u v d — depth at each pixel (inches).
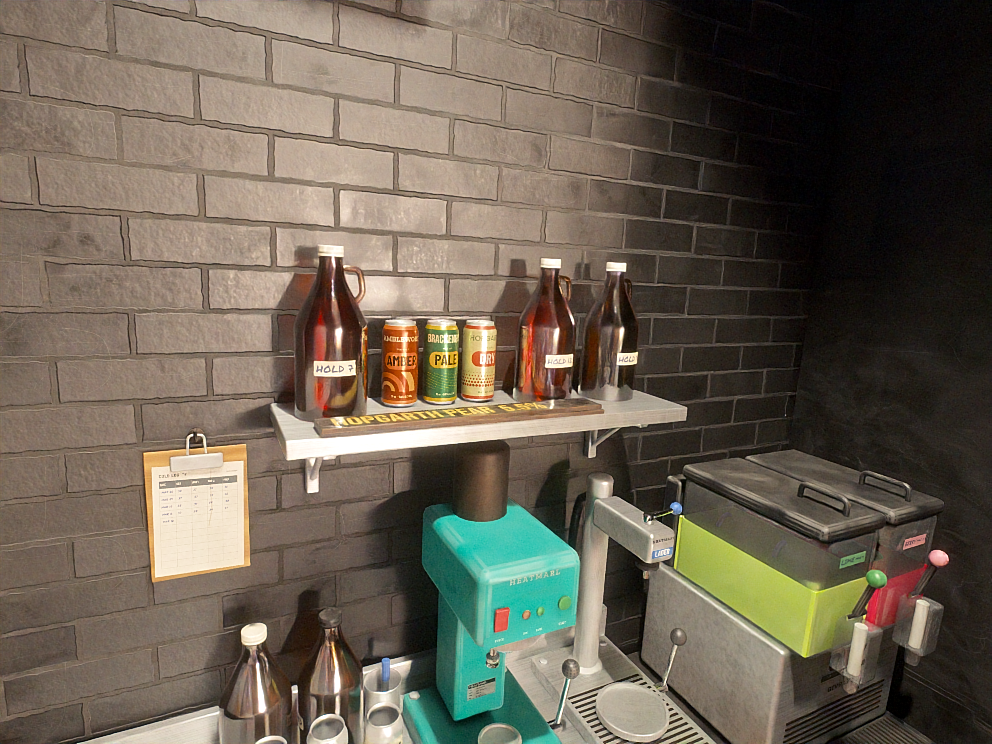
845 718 51.50
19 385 34.78
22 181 33.07
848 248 61.57
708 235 57.02
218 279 38.47
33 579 37.00
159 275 36.93
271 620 44.53
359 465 45.34
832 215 62.99
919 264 55.51
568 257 50.30
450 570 38.65
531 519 42.11
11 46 31.79
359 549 46.69
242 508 41.38
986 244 50.69
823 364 64.60
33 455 35.75
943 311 53.86
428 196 43.75
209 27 35.64
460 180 44.64
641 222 53.09
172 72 35.24
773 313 63.37
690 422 60.82
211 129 36.70
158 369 37.90
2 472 35.22
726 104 54.93
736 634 49.33
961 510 53.20
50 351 35.14
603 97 48.86
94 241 35.09
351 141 40.57
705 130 54.39
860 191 60.21
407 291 44.42
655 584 58.27
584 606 50.78
